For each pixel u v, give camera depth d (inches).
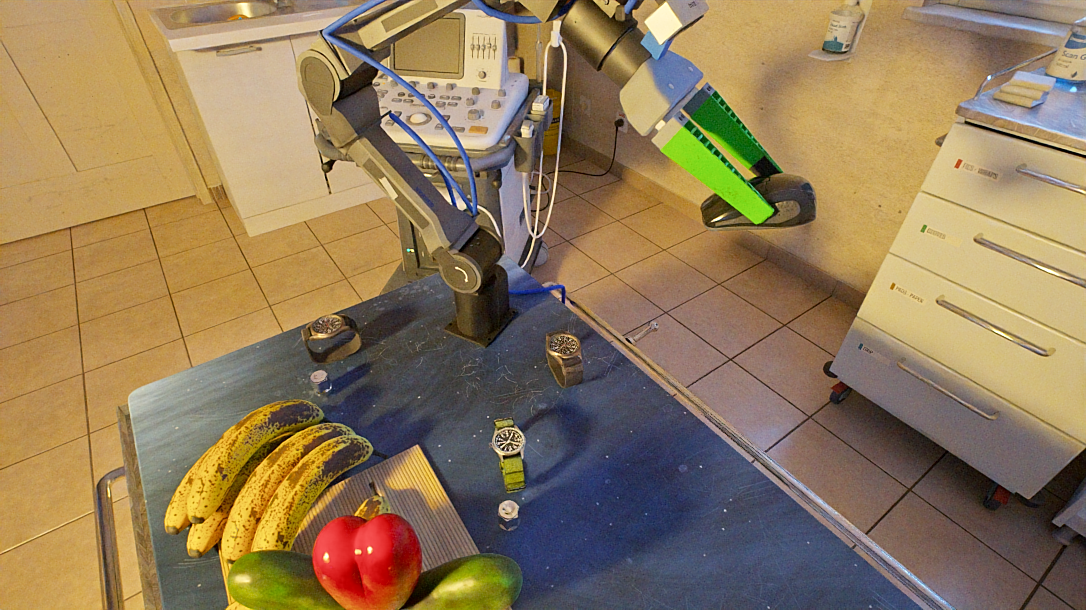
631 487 24.36
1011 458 50.62
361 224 98.81
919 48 61.97
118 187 98.99
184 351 73.65
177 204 104.66
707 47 84.44
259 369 30.01
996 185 43.80
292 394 28.62
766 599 20.69
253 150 88.31
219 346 74.37
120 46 88.92
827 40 66.53
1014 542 52.93
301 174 94.85
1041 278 43.65
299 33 78.67
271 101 86.05
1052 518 54.83
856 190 73.82
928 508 55.70
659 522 23.08
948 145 45.47
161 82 90.63
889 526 54.22
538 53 64.25
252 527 21.49
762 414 65.10
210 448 24.34
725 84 84.27
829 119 73.24
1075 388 44.52
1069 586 49.74
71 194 95.50
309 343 31.60
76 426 64.01
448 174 29.21
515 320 33.11
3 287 84.68
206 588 21.06
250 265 89.05
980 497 56.64
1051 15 54.93
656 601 20.64
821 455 60.64
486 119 55.83
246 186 90.61
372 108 26.95
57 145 90.89
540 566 21.67
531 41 120.10
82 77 88.62
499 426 24.53
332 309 80.35
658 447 26.00
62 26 84.15
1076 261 41.47
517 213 74.86
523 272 36.91
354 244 93.74
